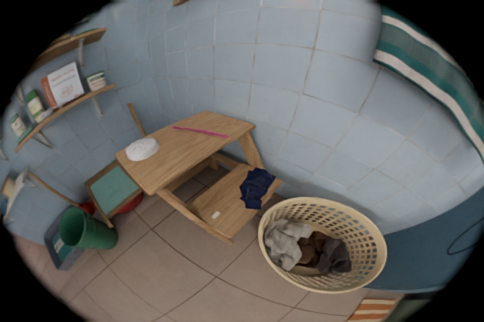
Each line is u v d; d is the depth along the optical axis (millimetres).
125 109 567
